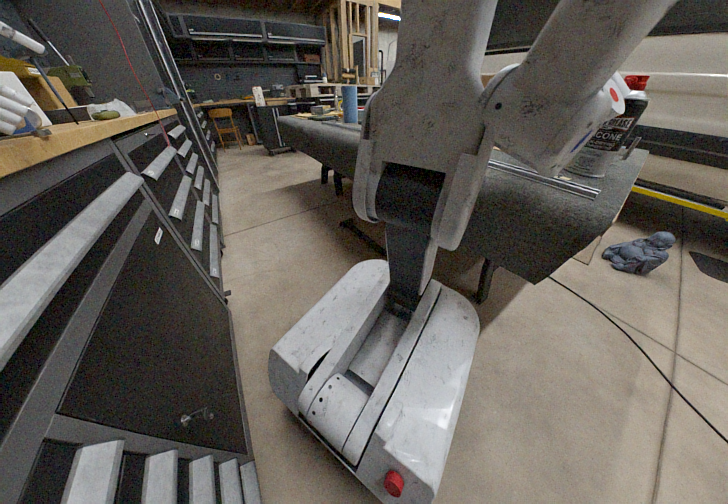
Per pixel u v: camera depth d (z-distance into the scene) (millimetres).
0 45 707
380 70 5597
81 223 315
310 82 4436
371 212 414
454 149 284
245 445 577
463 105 255
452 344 562
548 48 179
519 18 2915
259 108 3157
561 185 434
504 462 591
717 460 533
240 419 624
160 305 476
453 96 257
